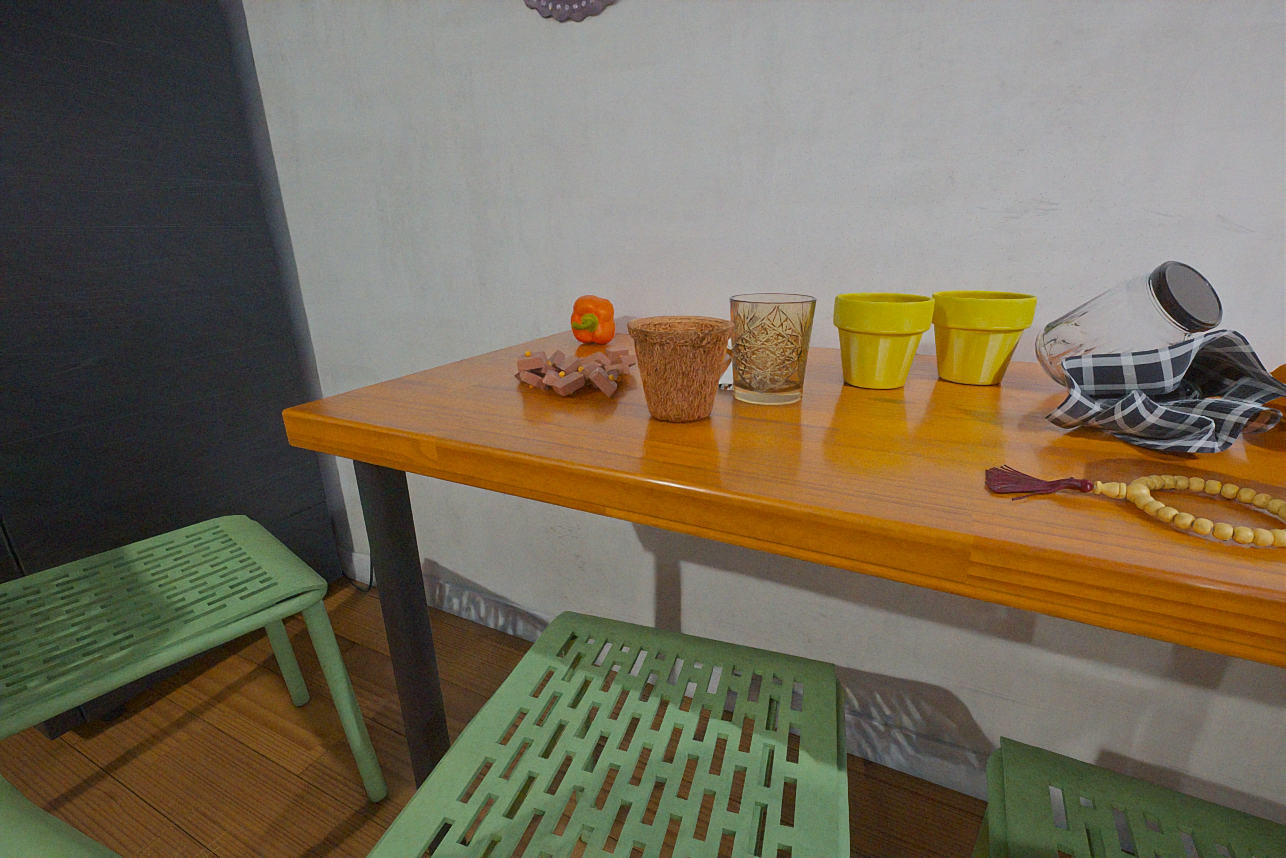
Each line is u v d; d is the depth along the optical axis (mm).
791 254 855
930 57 714
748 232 873
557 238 1021
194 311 1168
